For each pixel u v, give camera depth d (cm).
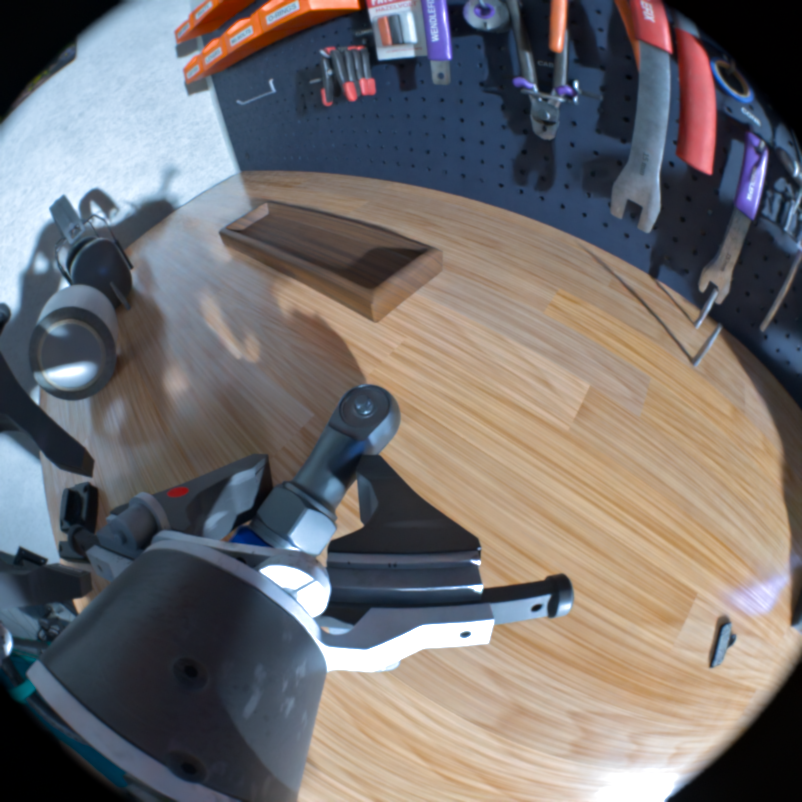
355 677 12.2
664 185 18.9
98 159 33.9
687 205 16.8
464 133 28.0
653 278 25.5
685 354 20.1
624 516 14.9
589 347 21.4
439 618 6.5
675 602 11.1
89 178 35.1
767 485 12.4
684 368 19.4
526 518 15.9
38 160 18.0
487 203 34.1
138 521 7.3
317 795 7.1
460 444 18.7
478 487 17.2
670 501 14.6
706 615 9.7
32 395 45.6
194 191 61.6
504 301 24.6
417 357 22.3
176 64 29.9
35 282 36.0
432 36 16.0
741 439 15.2
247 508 14.0
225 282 30.8
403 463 18.4
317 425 20.3
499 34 14.4
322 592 5.9
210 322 27.4
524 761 7.8
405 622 6.5
